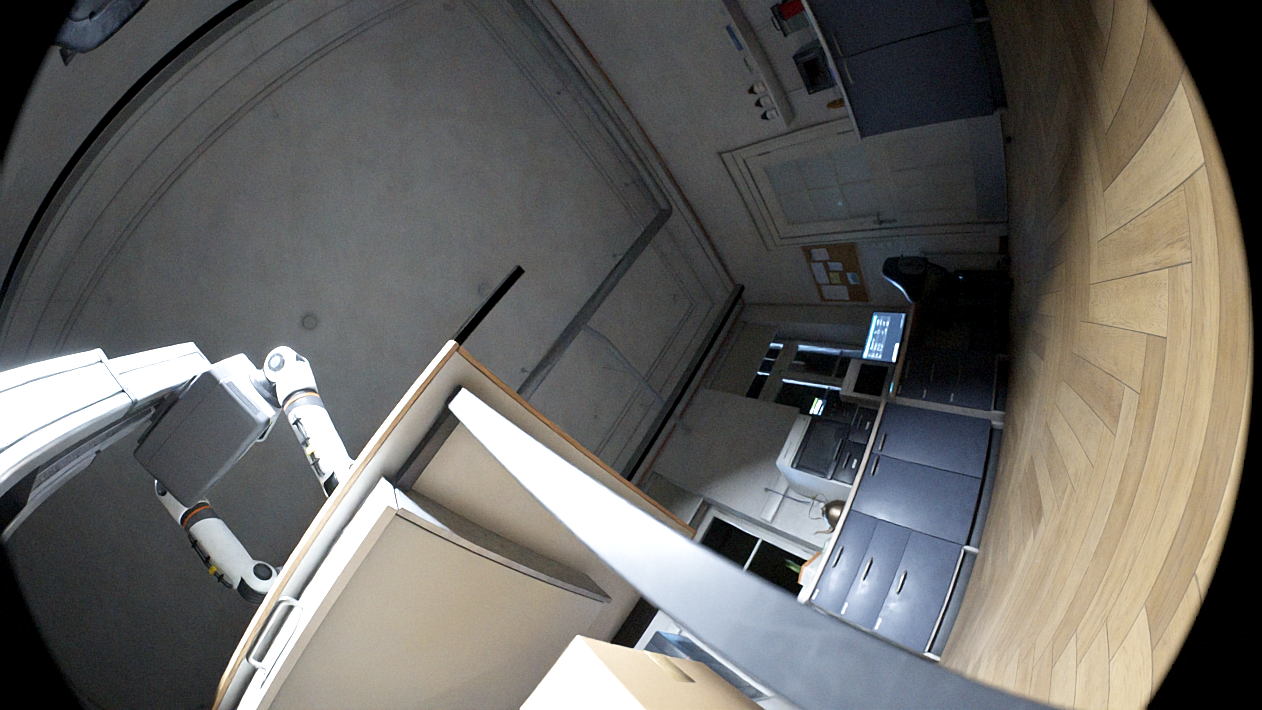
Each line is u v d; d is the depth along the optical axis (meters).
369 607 0.411
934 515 1.550
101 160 0.973
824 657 0.107
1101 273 0.318
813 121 2.407
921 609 1.306
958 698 0.068
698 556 0.170
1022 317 1.256
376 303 2.513
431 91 2.519
